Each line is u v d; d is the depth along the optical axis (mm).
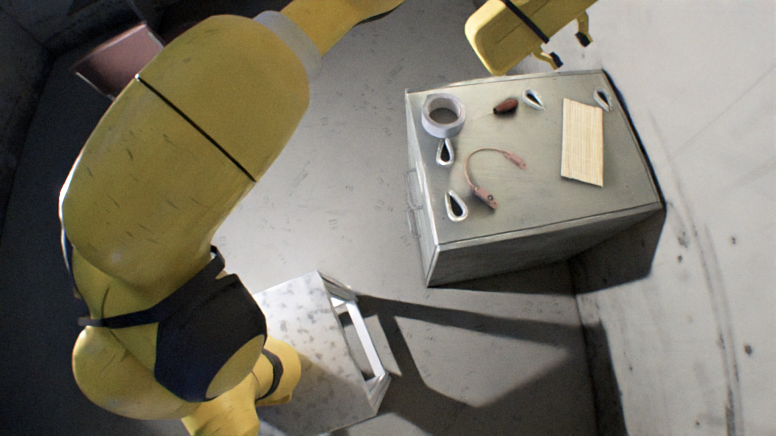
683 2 537
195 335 205
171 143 165
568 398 1216
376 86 1823
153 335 203
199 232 198
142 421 1341
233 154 188
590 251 1200
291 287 866
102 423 1343
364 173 1655
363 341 1269
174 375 204
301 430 742
